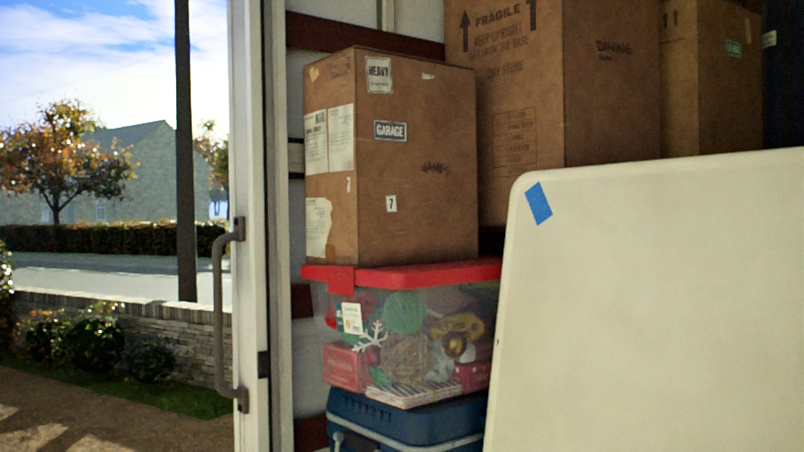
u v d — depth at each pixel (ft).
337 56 5.099
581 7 5.544
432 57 6.488
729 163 3.612
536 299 4.527
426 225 5.355
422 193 5.334
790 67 7.378
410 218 5.250
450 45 6.492
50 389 23.836
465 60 6.325
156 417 20.153
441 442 4.600
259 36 5.191
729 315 3.480
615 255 4.088
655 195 3.936
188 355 24.117
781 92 7.463
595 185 4.291
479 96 6.178
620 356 3.948
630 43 6.003
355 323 4.941
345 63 5.011
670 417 3.644
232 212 5.420
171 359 23.113
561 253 4.421
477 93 6.199
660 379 3.726
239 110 5.309
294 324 5.670
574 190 4.419
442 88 5.474
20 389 23.905
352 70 4.937
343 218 5.072
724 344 3.476
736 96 6.756
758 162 3.495
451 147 5.543
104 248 88.668
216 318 5.187
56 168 115.404
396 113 5.160
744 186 3.527
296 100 5.694
